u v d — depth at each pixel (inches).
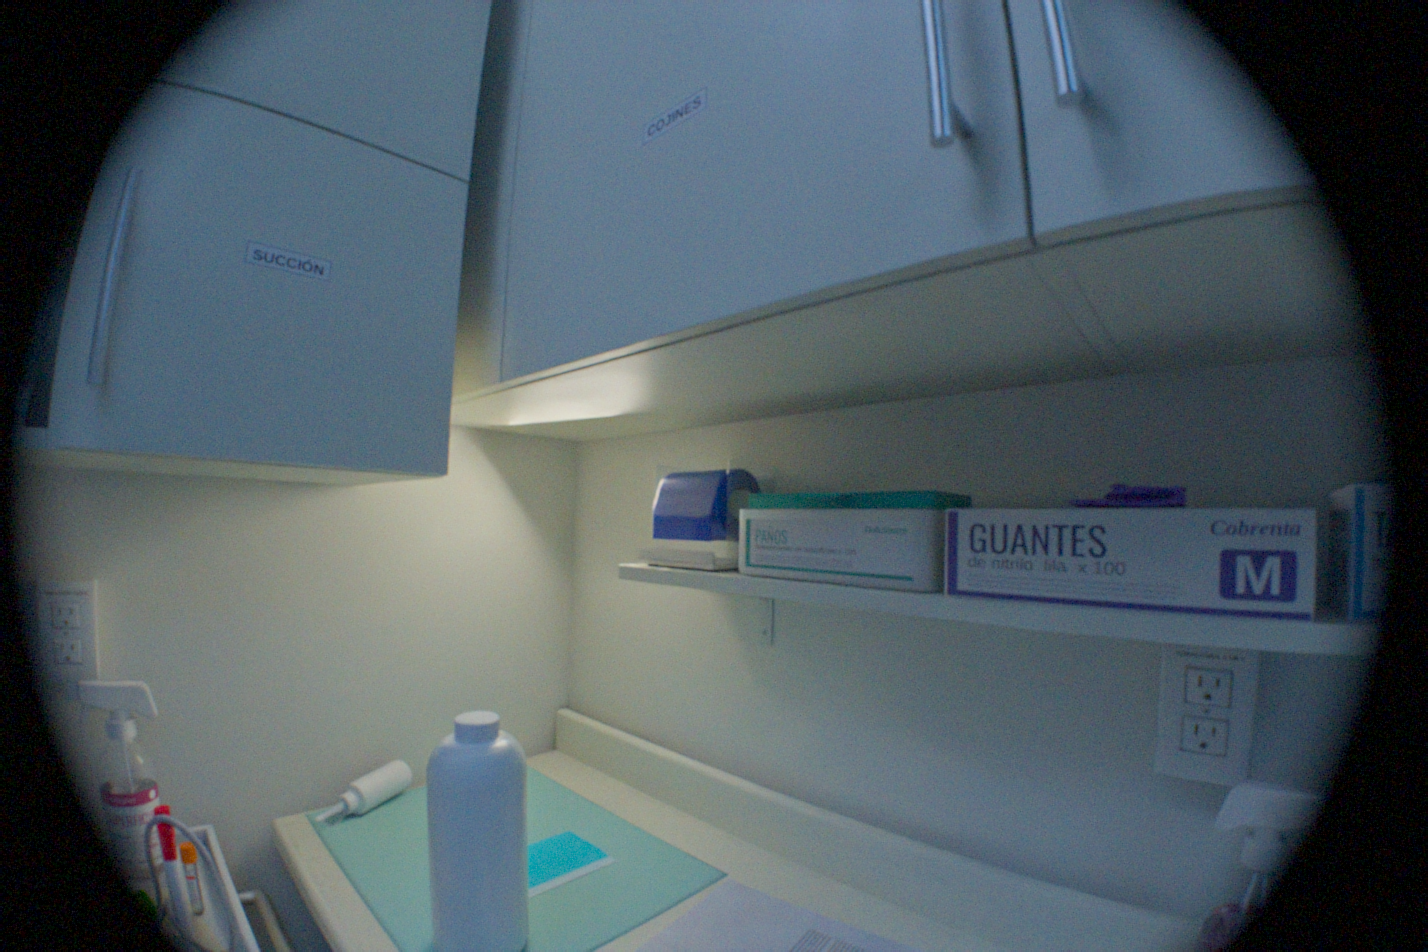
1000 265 12.11
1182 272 11.56
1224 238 9.88
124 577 23.86
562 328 21.60
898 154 12.80
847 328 16.61
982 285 13.21
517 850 19.83
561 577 41.40
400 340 22.38
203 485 26.42
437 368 23.47
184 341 17.15
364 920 20.71
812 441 28.89
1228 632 13.26
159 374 16.65
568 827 29.53
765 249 15.30
